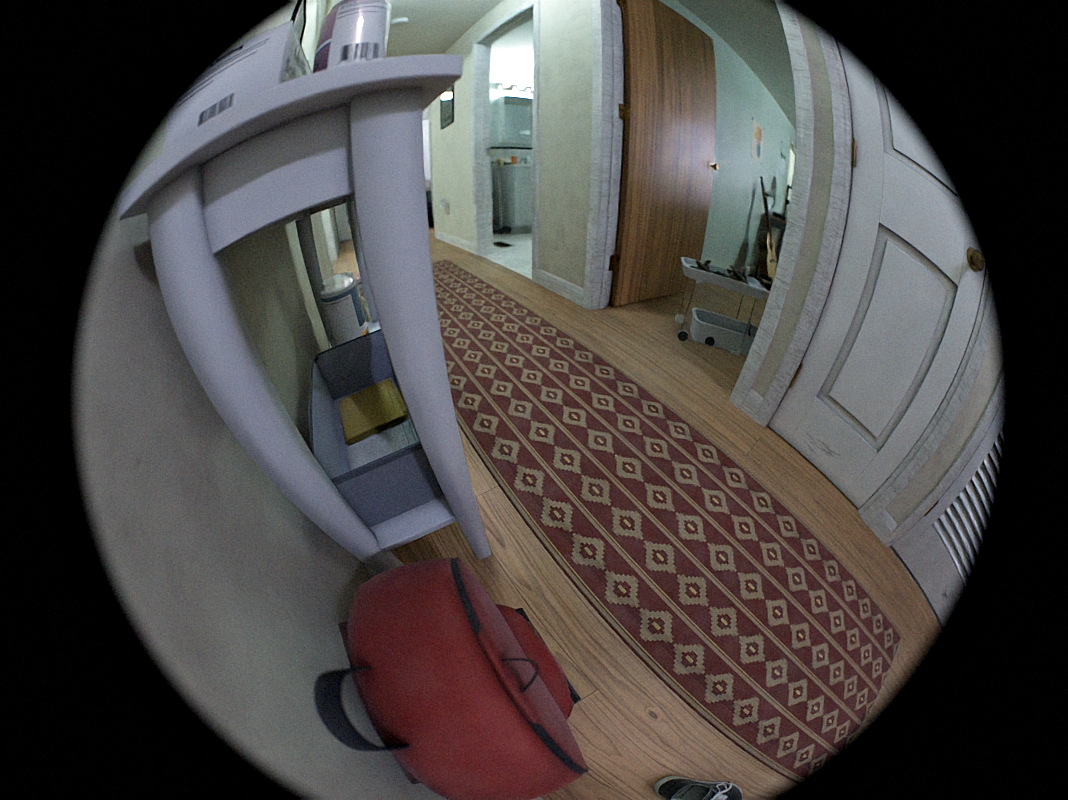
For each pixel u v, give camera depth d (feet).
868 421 1.702
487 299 5.326
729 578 1.729
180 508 0.291
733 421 3.051
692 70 2.436
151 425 0.250
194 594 0.201
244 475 0.700
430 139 7.693
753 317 5.434
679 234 4.862
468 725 0.337
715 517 2.165
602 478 2.536
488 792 0.203
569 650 1.475
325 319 2.830
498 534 2.157
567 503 2.357
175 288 0.273
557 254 5.169
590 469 2.610
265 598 0.477
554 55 2.599
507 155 9.173
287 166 0.363
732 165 4.959
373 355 2.202
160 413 0.297
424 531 1.443
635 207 4.013
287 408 1.422
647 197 3.991
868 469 1.727
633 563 1.940
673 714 0.987
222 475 0.553
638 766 0.681
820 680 0.697
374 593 0.645
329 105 0.310
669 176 3.901
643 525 2.178
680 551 1.974
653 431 2.945
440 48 4.111
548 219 4.938
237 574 0.412
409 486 1.414
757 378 2.900
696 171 4.073
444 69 0.336
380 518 1.412
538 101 3.514
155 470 0.233
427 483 1.475
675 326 4.738
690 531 2.096
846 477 2.017
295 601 0.629
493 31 2.893
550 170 4.280
